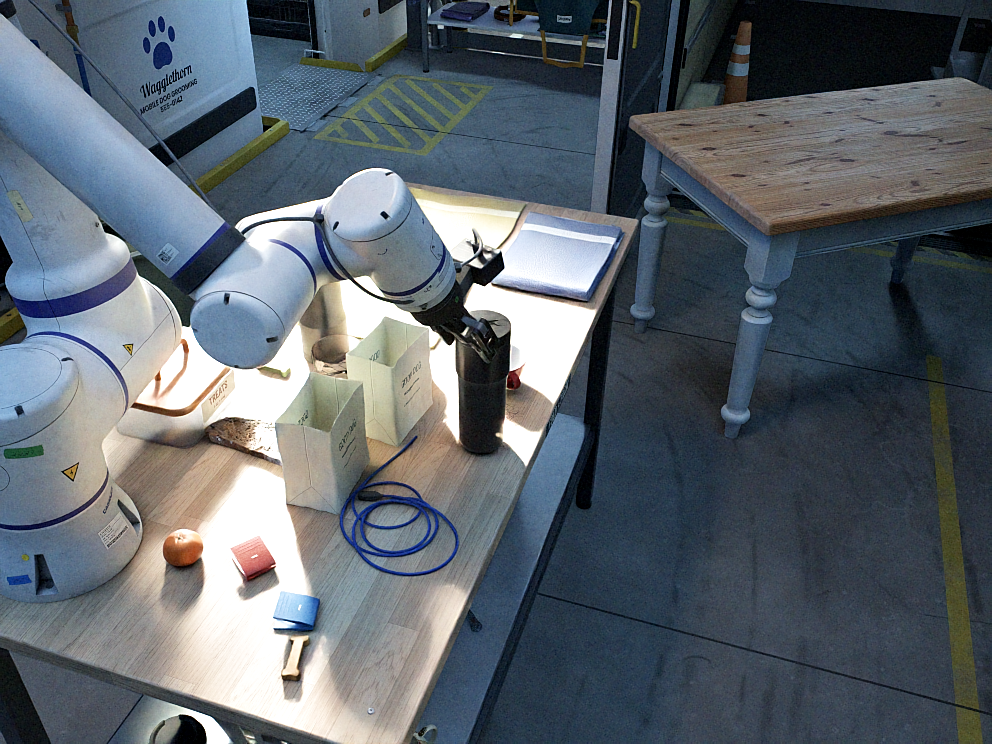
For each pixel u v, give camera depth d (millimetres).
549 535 2092
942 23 6588
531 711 2047
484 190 4202
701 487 2642
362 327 1708
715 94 4739
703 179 2538
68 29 2934
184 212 961
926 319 3394
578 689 2095
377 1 5961
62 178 935
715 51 5948
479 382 1339
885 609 2299
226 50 4310
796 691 2103
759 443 2805
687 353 3184
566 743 1986
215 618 1172
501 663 1812
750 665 2157
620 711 2052
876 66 5769
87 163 922
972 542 2490
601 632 2224
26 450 1074
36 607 1180
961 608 2306
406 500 1343
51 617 1167
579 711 2049
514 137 4715
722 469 2706
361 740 1039
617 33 2911
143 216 946
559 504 2150
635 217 3968
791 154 2648
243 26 4389
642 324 3248
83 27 3416
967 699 2095
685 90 4724
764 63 5771
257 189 4161
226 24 4269
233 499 1344
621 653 2177
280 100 5051
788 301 3476
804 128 2812
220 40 4249
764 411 2932
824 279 3615
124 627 1157
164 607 1184
